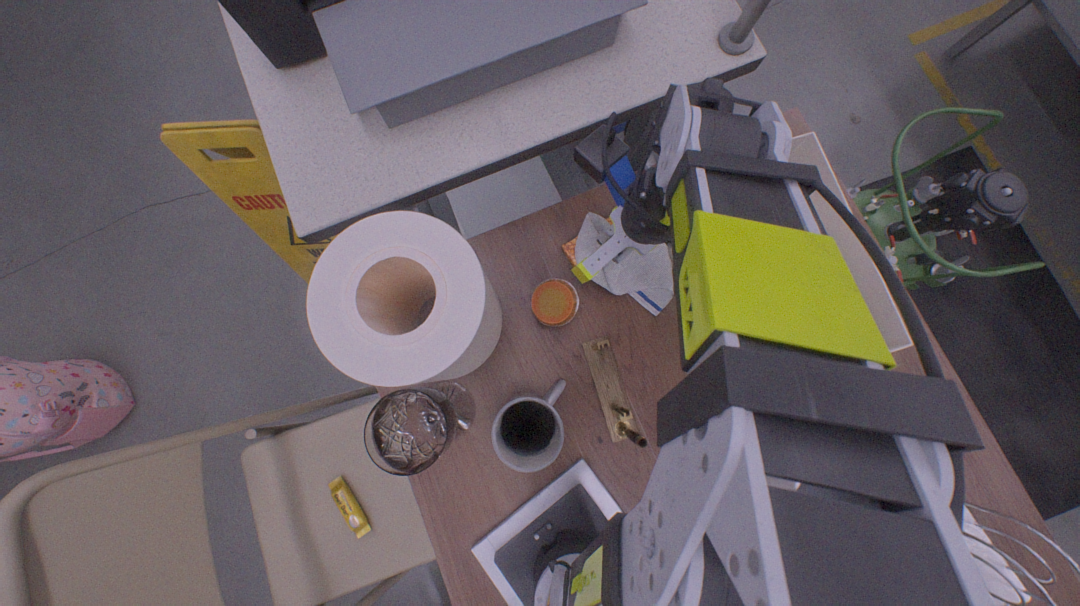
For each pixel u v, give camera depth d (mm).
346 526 766
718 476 118
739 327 143
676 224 216
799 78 1429
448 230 361
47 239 1330
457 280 353
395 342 344
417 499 498
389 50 405
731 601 132
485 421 514
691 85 319
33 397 1000
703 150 234
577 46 448
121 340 1272
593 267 406
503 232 558
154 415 1233
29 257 1319
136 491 563
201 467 635
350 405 1237
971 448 115
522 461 443
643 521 173
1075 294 1294
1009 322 1273
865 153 1379
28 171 1371
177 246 1325
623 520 217
